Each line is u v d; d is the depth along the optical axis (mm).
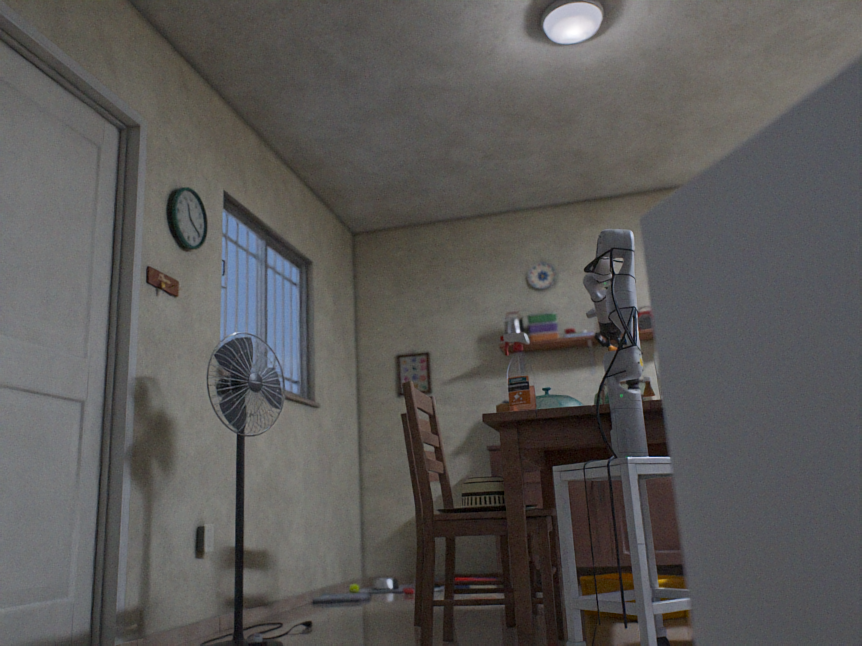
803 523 756
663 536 4384
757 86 4055
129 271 2982
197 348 3400
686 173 5078
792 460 772
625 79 3927
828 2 3396
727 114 4333
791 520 772
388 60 3665
